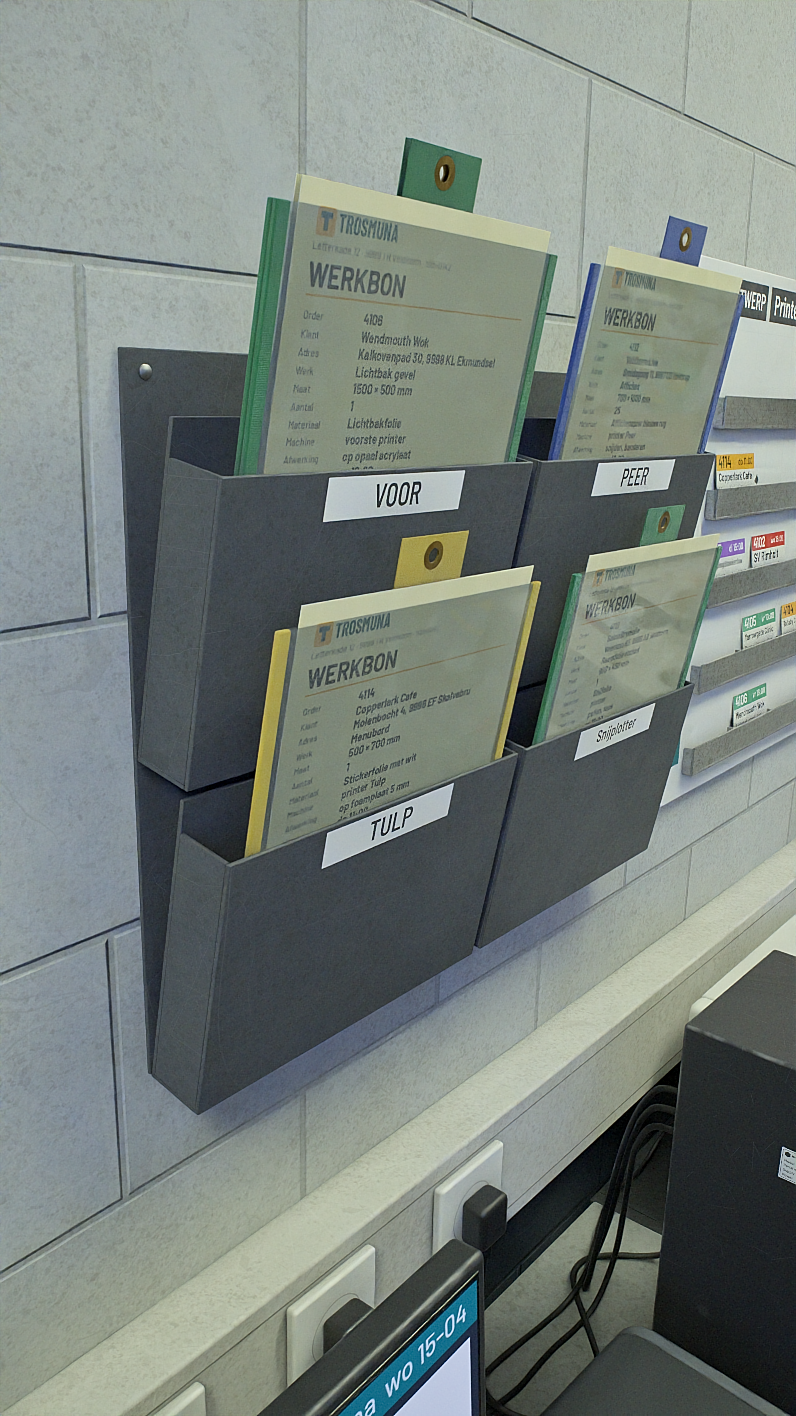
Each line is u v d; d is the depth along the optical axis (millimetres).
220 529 549
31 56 506
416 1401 493
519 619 729
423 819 723
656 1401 746
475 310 640
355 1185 837
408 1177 847
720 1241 874
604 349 759
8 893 581
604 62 855
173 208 581
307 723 600
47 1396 649
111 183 550
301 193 514
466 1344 522
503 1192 893
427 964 804
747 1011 879
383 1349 471
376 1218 809
